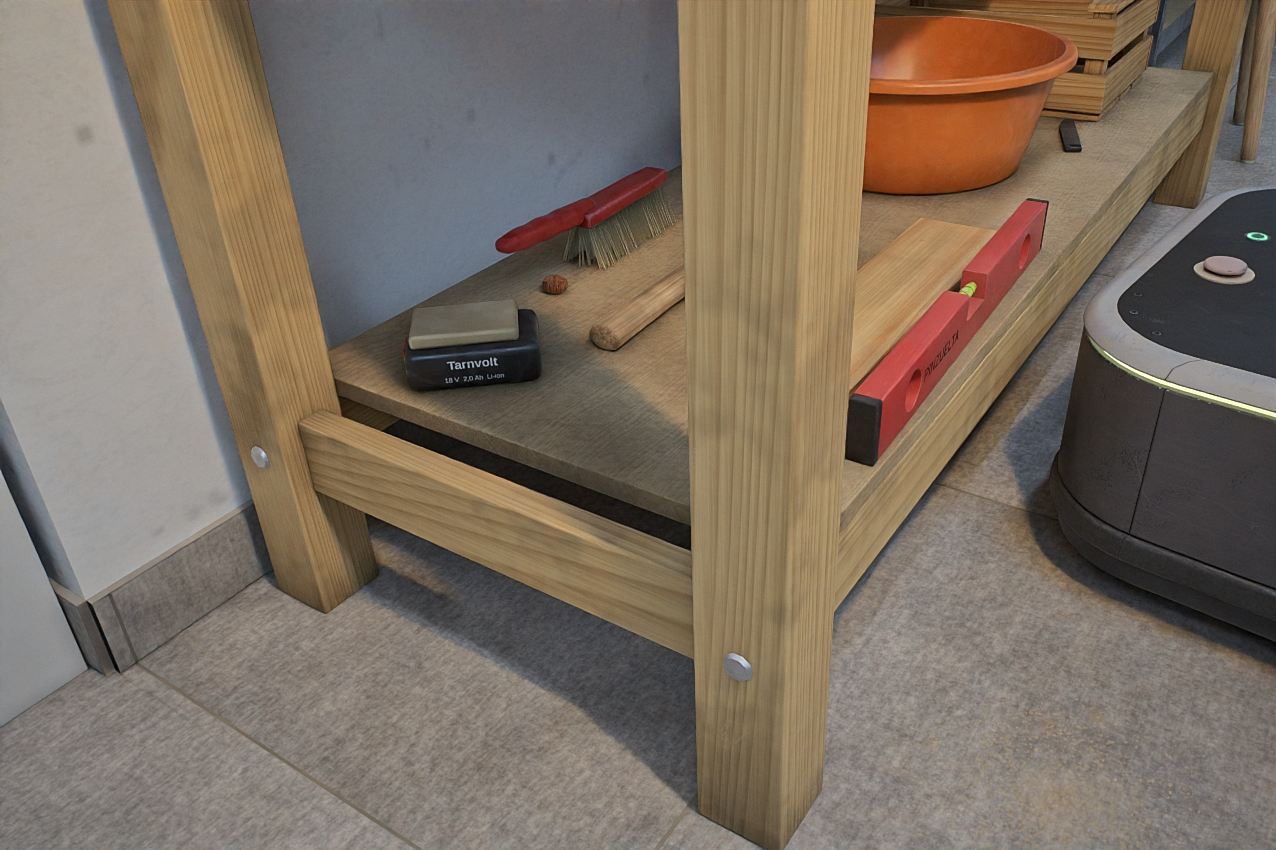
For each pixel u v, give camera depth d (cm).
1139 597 93.7
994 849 72.8
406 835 76.1
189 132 73.9
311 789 80.0
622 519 107.3
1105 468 86.8
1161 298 88.0
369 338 96.6
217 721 86.5
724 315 53.8
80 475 84.5
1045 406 121.9
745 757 69.9
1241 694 83.5
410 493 82.6
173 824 77.9
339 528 95.3
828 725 82.9
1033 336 104.8
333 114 95.6
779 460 56.2
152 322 86.2
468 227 114.3
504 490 77.8
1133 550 86.9
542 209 123.9
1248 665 86.1
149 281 85.0
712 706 69.4
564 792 78.6
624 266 108.0
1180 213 170.3
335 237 99.5
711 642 66.5
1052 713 82.8
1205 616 91.2
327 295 100.6
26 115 73.9
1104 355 84.7
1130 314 85.8
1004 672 86.8
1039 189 121.1
